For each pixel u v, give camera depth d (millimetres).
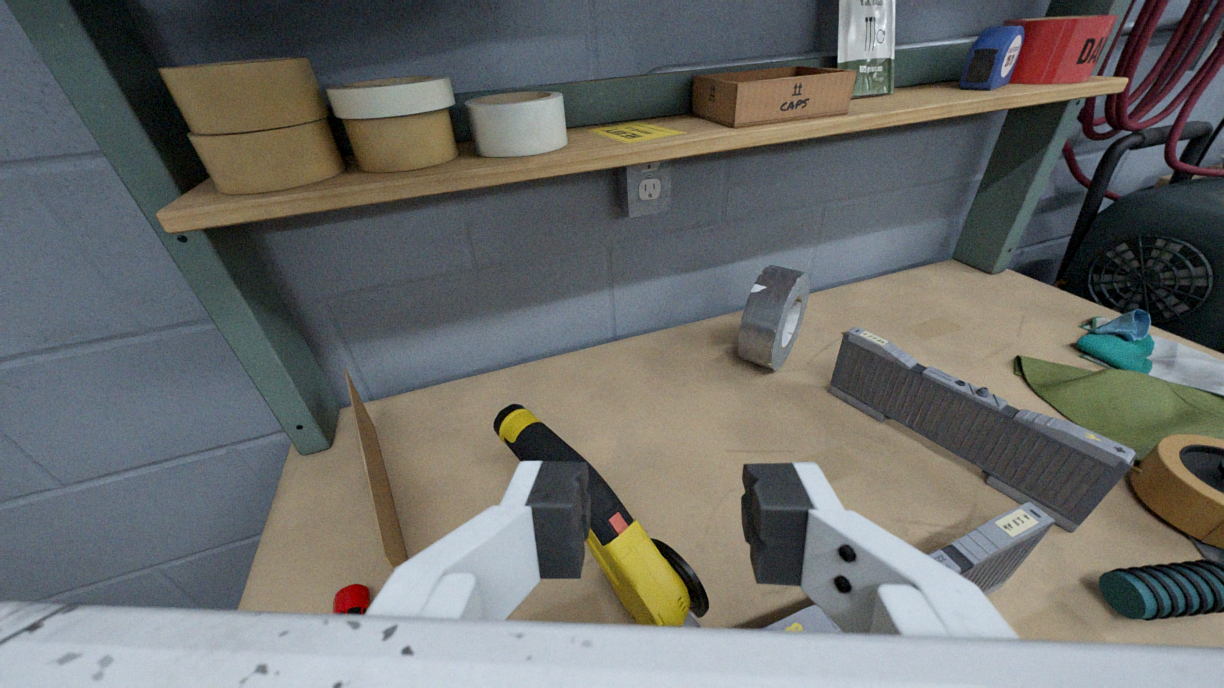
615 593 433
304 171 407
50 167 468
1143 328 673
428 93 409
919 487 509
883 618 62
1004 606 405
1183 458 465
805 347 732
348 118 405
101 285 534
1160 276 773
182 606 814
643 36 582
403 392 736
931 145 827
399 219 600
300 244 578
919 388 529
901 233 919
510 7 522
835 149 764
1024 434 457
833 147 761
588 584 441
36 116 445
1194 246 733
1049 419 446
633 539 373
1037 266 1135
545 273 709
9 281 503
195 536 748
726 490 520
